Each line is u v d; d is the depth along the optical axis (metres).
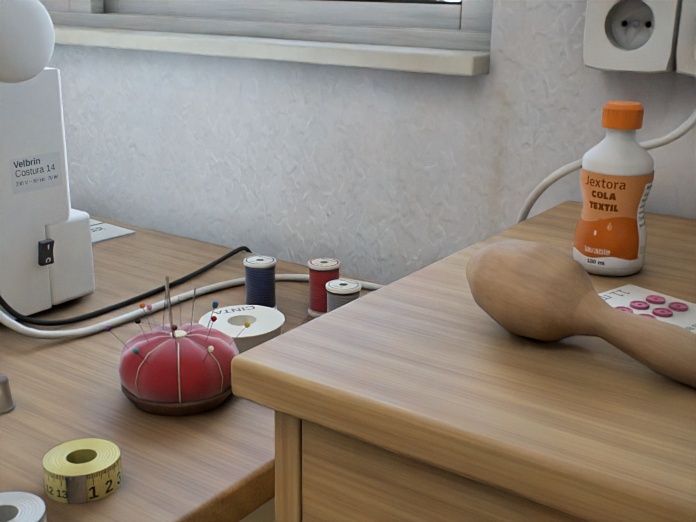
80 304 0.839
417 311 0.518
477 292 0.478
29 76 0.714
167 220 1.120
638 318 0.437
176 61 1.047
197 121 1.050
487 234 0.864
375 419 0.406
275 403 0.441
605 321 0.444
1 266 0.760
